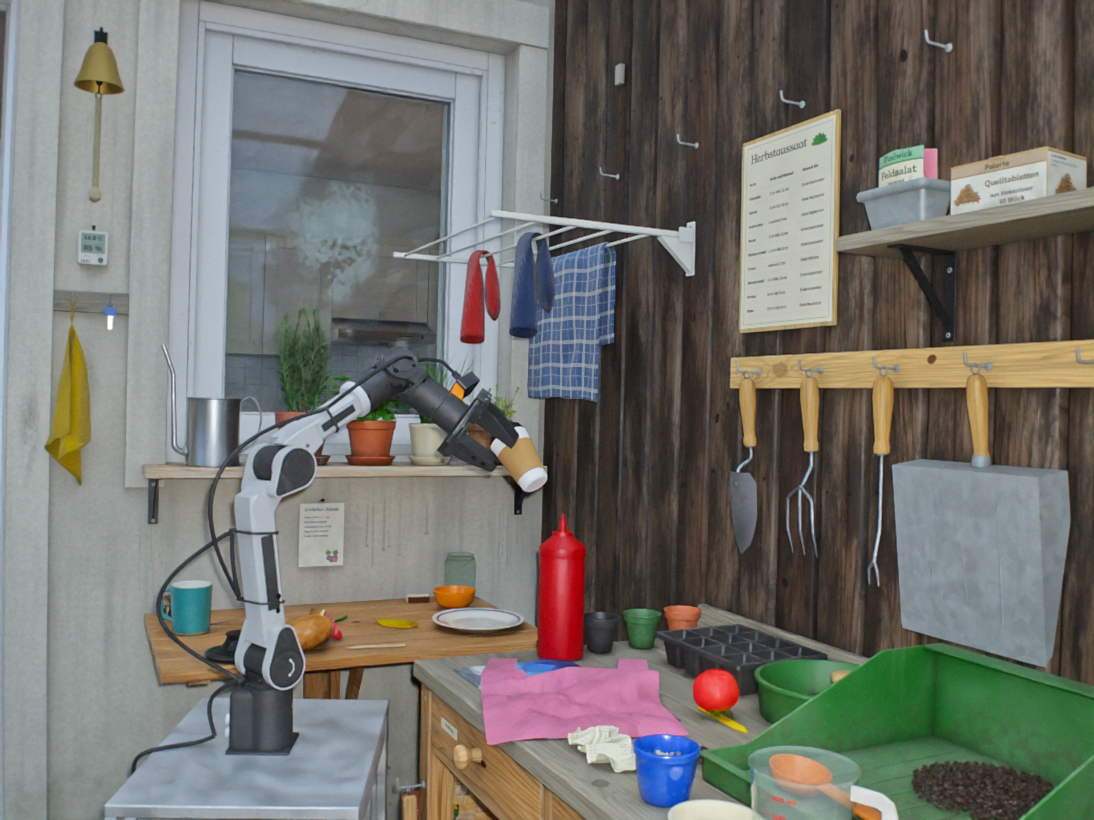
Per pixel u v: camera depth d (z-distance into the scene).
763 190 1.701
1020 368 1.210
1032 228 1.141
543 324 2.283
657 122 2.062
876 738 1.215
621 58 2.179
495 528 2.488
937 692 1.257
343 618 2.129
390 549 2.369
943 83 1.352
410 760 2.398
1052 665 1.190
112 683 2.099
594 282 2.066
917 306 1.395
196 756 1.348
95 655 2.084
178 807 1.180
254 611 1.380
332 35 2.367
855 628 1.495
